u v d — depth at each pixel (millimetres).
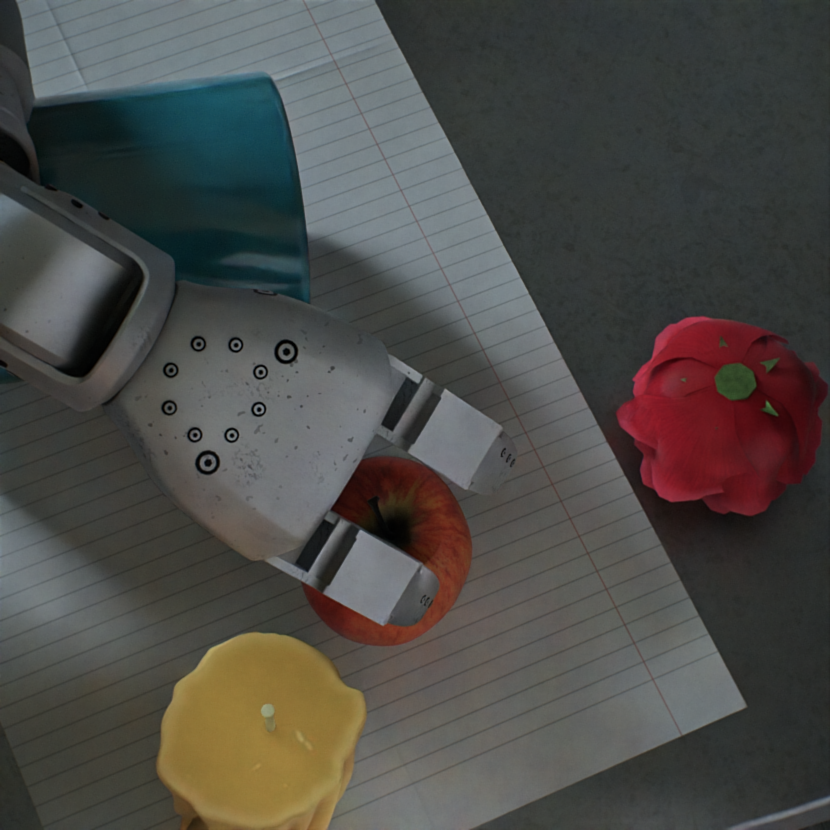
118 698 927
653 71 1072
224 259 905
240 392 776
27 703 923
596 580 967
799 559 980
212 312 774
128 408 772
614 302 1021
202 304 774
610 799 930
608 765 935
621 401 1002
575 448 990
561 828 923
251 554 793
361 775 924
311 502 790
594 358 1009
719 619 965
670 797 932
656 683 951
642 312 1020
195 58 1052
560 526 975
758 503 953
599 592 965
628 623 960
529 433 991
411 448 814
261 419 780
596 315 1018
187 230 899
